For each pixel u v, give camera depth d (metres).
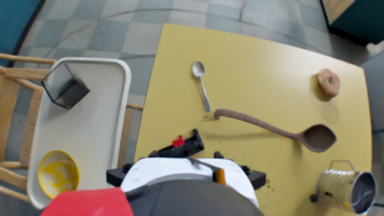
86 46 1.339
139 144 0.432
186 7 1.451
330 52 1.387
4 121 0.502
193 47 0.503
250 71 0.488
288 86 0.480
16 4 1.100
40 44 1.348
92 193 0.061
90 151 0.420
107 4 1.458
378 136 1.184
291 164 0.423
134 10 1.436
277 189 0.407
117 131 0.425
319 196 0.375
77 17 1.421
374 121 1.208
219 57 0.497
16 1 1.089
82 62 0.479
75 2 1.472
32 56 1.317
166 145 0.433
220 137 0.440
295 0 1.537
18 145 1.116
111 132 0.434
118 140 0.423
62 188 0.380
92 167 0.410
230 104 0.462
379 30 1.122
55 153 0.379
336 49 1.401
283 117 0.456
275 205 0.396
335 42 1.423
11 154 1.094
